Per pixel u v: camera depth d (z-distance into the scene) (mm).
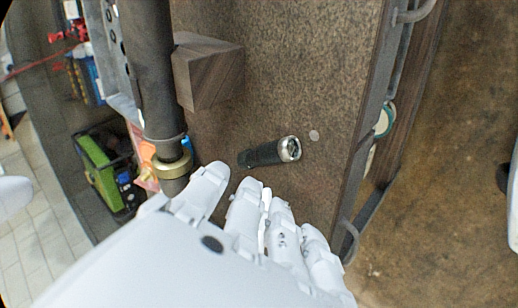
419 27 703
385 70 337
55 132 1992
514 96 708
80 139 2032
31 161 1903
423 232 1127
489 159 833
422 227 1122
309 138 266
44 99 1836
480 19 695
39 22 1601
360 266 1490
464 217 971
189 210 76
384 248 1317
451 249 1061
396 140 893
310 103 248
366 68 198
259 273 57
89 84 1602
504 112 747
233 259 55
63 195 2224
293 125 273
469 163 887
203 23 303
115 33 483
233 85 283
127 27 219
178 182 323
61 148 2076
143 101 259
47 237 1909
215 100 271
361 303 1617
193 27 319
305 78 240
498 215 873
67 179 2208
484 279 996
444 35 787
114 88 571
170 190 327
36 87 1758
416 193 1081
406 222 1169
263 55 262
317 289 76
